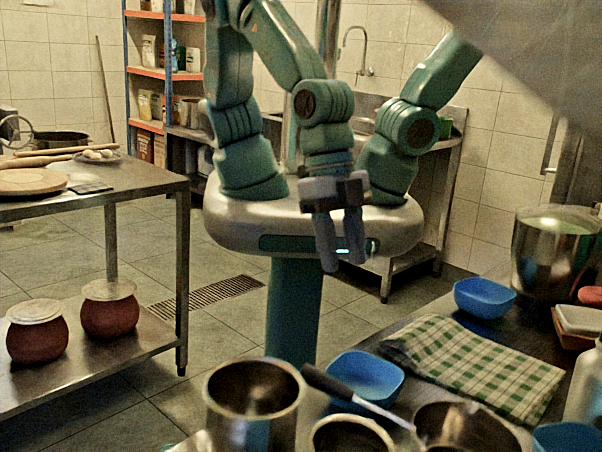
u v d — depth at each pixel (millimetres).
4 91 4046
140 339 2156
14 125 3539
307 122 763
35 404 1812
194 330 2579
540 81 150
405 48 3229
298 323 1567
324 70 802
